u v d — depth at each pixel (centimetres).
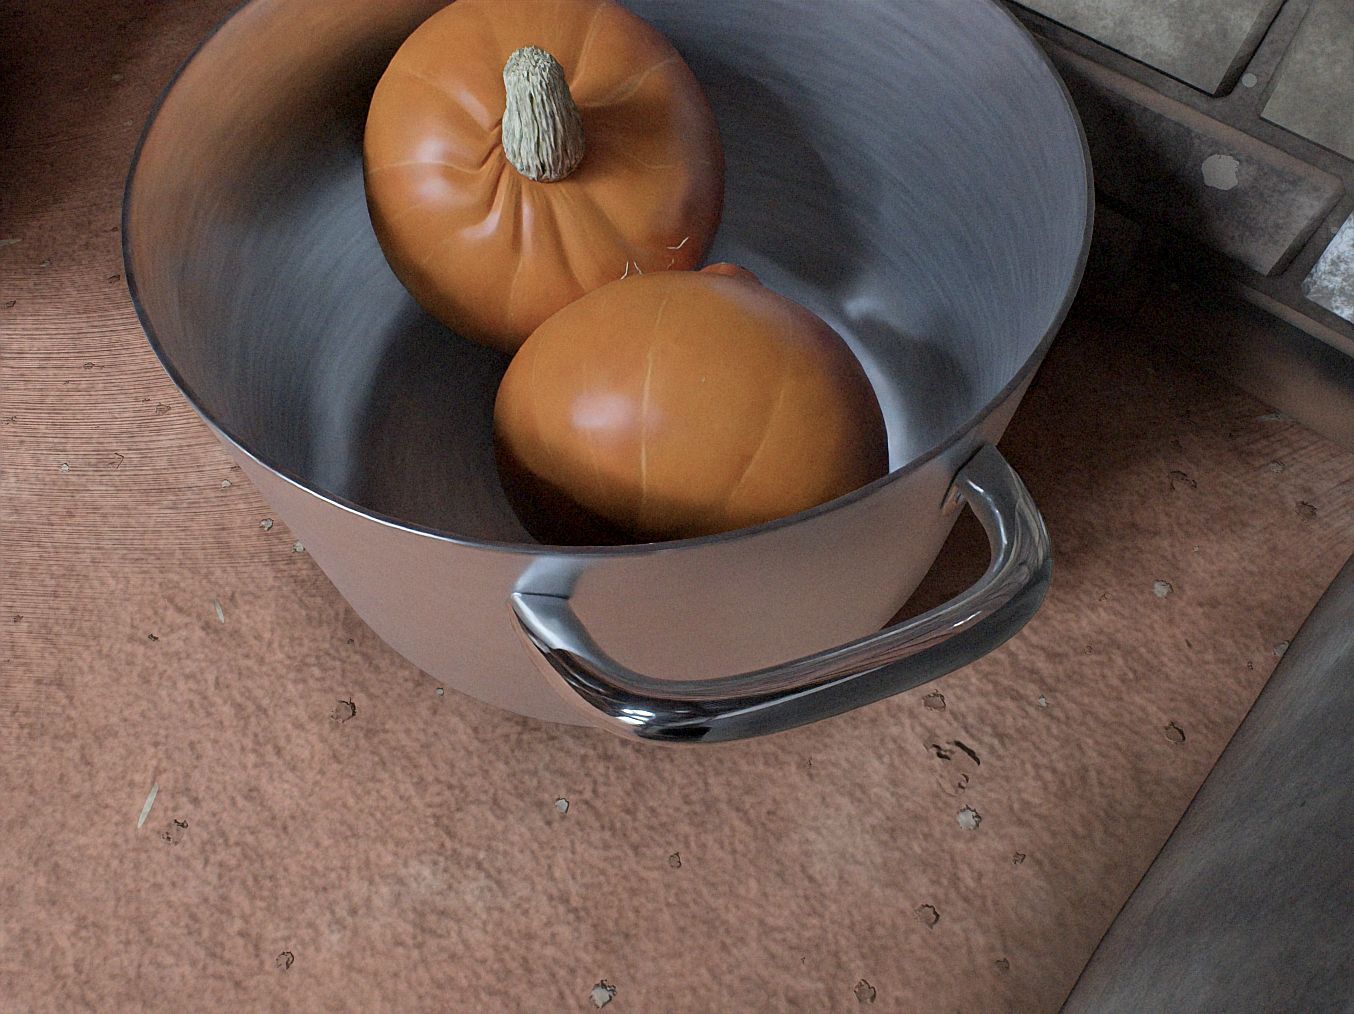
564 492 36.9
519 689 38.0
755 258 57.4
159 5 71.2
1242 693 45.3
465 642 34.6
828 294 55.8
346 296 50.7
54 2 71.4
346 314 51.2
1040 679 45.7
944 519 35.8
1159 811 42.7
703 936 40.3
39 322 56.6
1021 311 39.6
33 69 67.7
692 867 41.7
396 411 52.8
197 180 38.4
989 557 48.8
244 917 40.8
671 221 42.9
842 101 48.3
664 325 35.2
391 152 41.0
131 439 52.6
